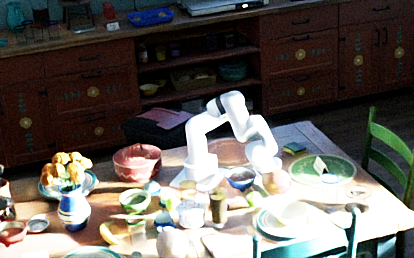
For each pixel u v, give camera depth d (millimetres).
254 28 5338
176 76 5507
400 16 5564
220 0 5232
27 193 3392
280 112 5584
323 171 3390
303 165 3452
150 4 5433
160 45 5503
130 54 5018
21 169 5163
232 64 5442
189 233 3025
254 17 5295
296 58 5435
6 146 4994
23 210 3262
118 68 5030
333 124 5542
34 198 3348
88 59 4895
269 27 5262
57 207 3268
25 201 3330
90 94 5048
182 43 5512
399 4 5521
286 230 2981
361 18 5466
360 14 5450
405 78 5800
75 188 3059
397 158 5025
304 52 5437
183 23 5032
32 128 5012
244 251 2872
